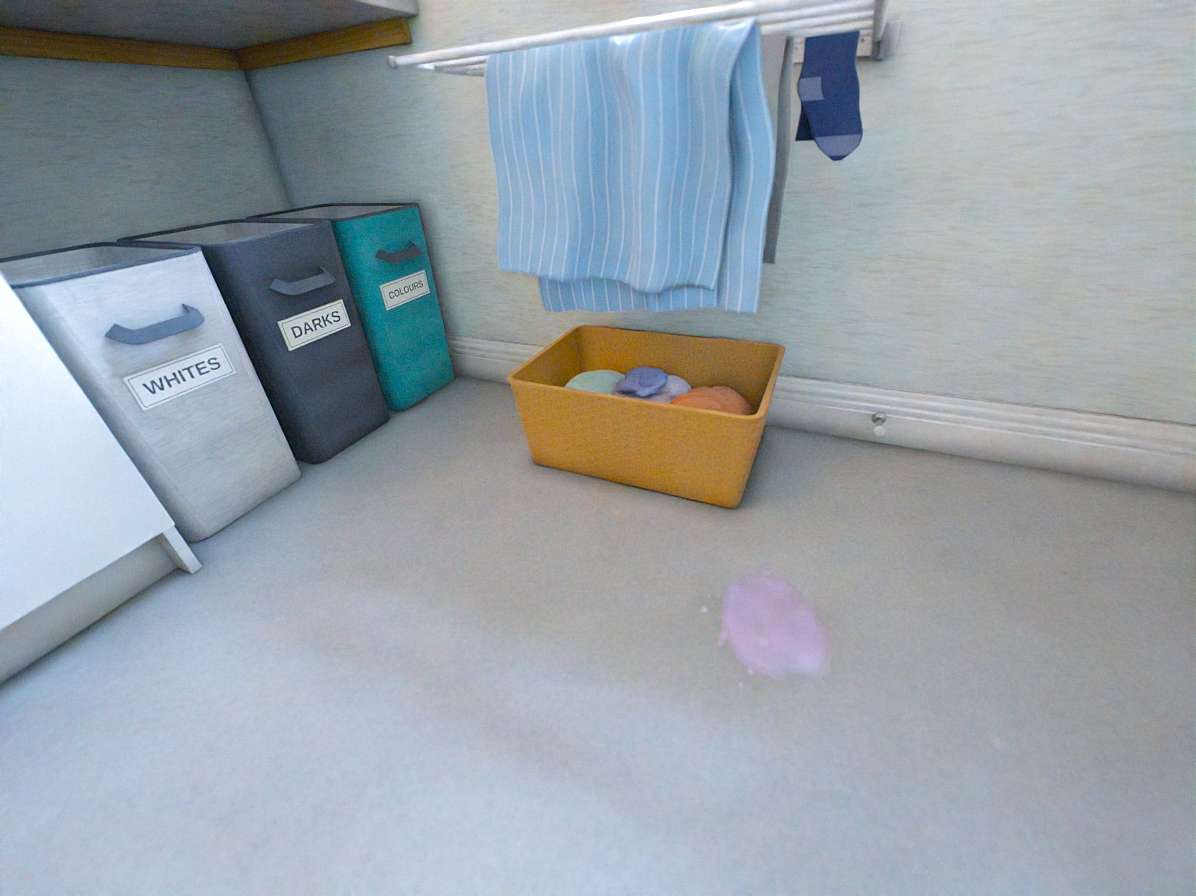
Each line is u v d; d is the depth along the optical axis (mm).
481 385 1484
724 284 774
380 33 1096
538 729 617
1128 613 708
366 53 1156
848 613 735
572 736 608
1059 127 756
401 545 914
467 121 1139
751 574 808
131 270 775
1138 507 888
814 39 733
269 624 778
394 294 1254
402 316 1294
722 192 688
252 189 1398
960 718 600
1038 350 911
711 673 667
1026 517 883
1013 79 750
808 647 691
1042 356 913
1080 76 721
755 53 597
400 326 1294
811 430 1161
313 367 1091
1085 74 718
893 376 1039
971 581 771
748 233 707
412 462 1149
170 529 838
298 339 1045
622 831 523
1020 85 750
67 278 711
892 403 1057
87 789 588
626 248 785
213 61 1244
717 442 860
